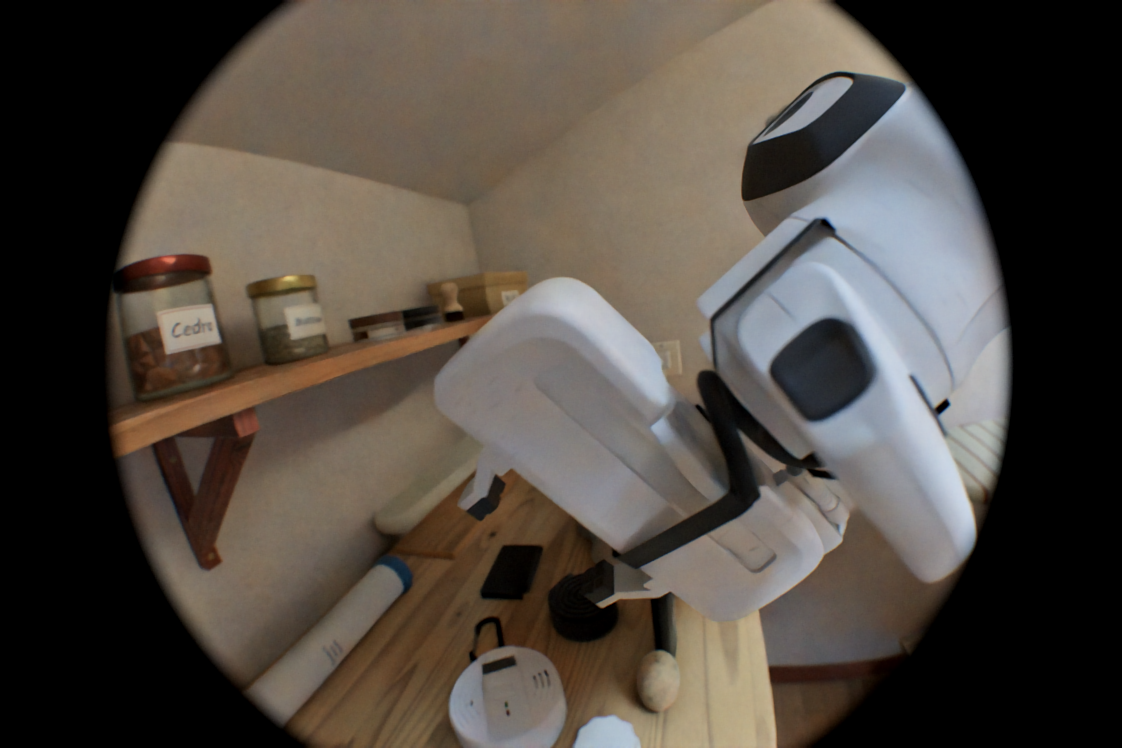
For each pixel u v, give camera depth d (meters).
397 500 0.603
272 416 0.490
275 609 0.452
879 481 0.072
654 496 0.165
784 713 0.973
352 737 0.327
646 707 0.337
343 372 0.376
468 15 0.456
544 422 0.157
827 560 0.965
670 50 0.770
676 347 0.953
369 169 0.663
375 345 0.428
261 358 0.482
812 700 0.984
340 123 0.521
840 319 0.095
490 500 0.191
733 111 0.806
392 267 0.742
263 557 0.451
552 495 0.172
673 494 0.167
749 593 0.184
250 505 0.446
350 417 0.618
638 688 0.331
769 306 0.118
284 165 0.524
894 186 0.107
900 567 0.908
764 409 0.130
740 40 0.765
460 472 0.684
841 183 0.130
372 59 0.446
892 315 0.102
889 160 0.111
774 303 0.117
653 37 0.697
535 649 0.425
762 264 0.131
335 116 0.503
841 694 0.965
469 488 0.199
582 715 0.339
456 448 0.789
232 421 0.282
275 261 0.509
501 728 0.302
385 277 0.722
